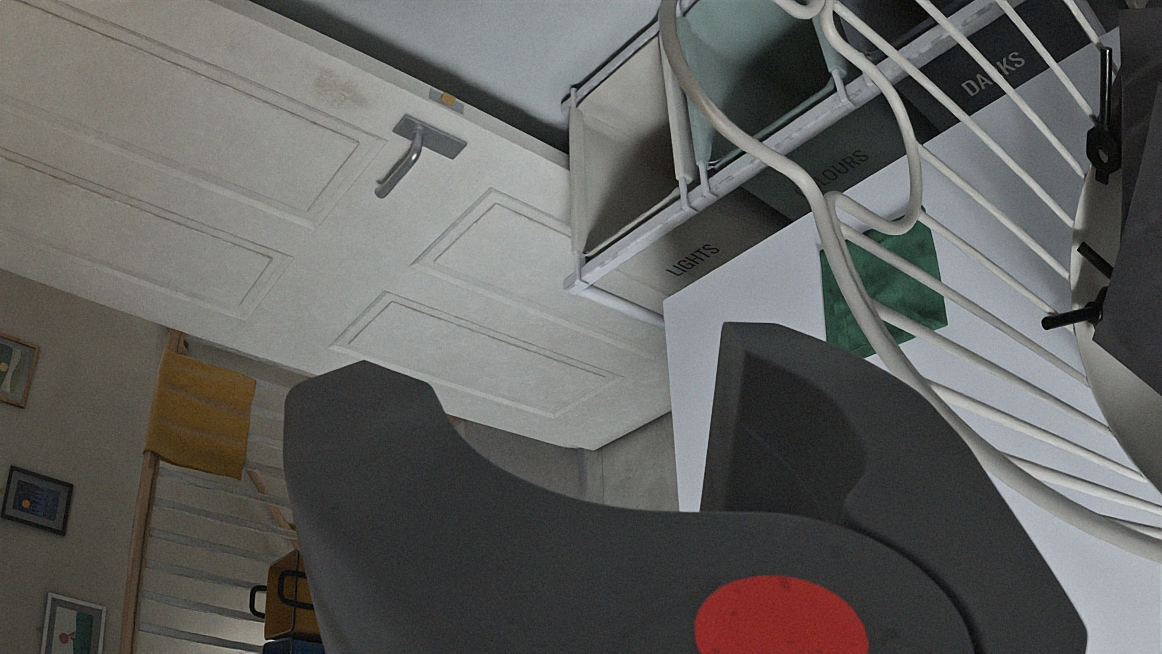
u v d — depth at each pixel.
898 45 0.813
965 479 0.104
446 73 1.312
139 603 2.591
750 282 0.791
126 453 3.646
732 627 0.080
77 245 1.354
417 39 1.244
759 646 0.078
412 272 1.506
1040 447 0.515
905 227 0.346
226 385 3.162
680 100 1.092
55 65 0.992
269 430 4.248
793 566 0.089
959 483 0.103
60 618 3.076
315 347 1.716
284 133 1.178
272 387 3.342
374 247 1.434
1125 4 1.141
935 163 0.384
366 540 0.091
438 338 1.715
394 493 0.099
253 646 2.828
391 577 0.085
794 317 0.734
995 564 0.088
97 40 0.970
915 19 1.120
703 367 0.807
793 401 0.137
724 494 0.164
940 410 0.238
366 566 0.087
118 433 3.655
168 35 0.985
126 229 1.331
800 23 1.154
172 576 3.562
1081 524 0.191
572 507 0.098
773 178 1.007
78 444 3.484
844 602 0.083
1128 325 0.429
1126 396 0.453
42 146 1.123
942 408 0.239
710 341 0.811
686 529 0.095
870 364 0.141
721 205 1.069
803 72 1.242
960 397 0.272
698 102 0.282
